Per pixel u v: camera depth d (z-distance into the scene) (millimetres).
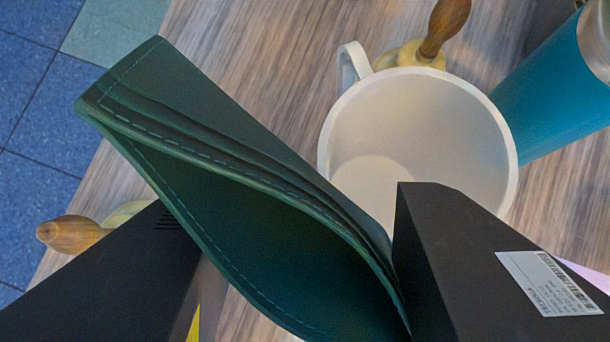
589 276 412
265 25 465
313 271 121
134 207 407
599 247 419
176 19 465
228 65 454
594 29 242
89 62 1261
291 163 110
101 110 78
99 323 73
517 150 369
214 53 457
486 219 102
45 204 1171
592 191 431
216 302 104
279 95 448
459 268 85
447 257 89
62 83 1245
